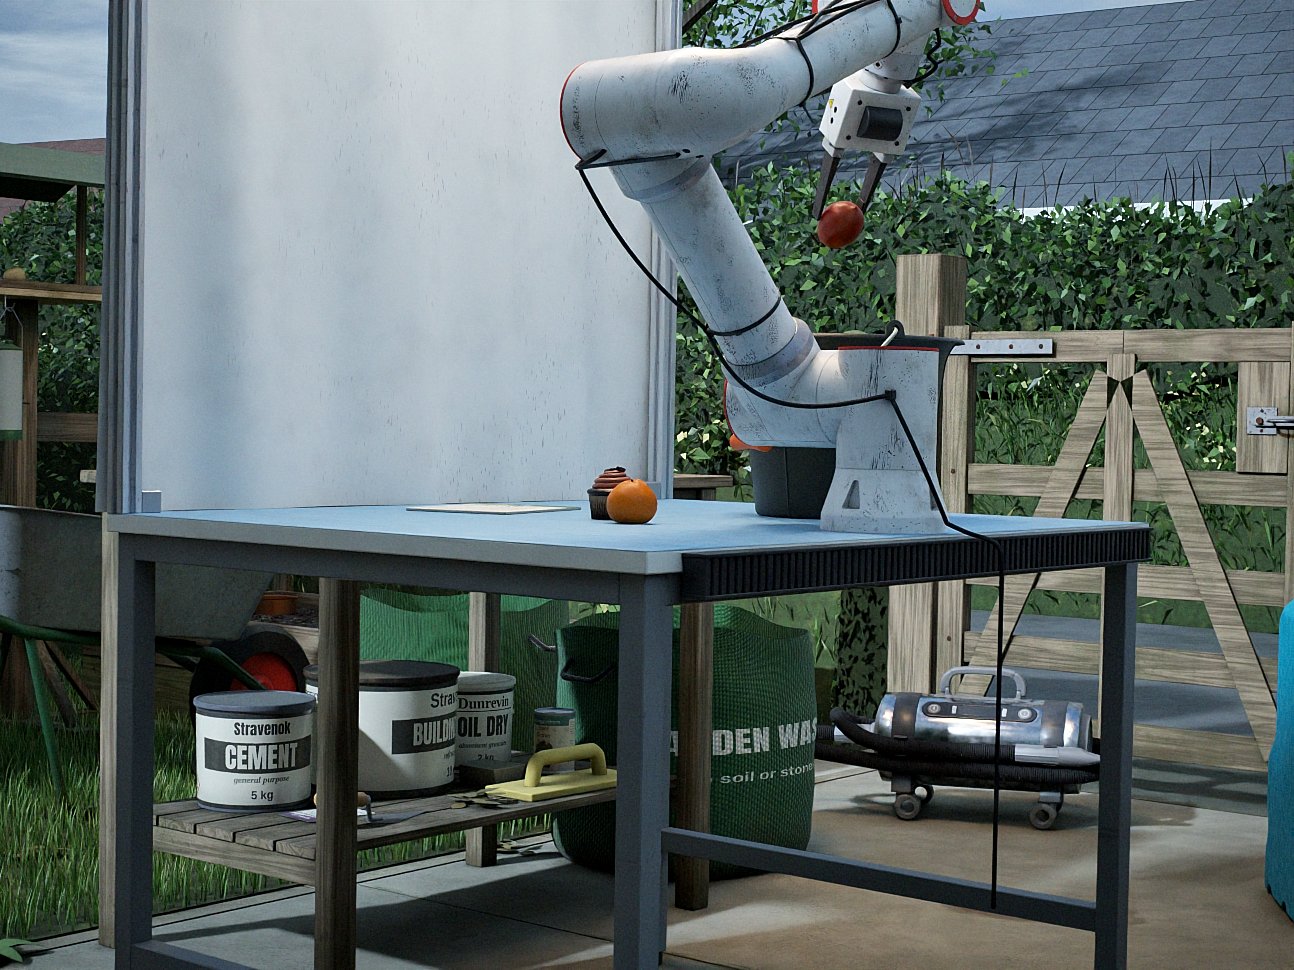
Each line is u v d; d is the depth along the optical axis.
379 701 3.409
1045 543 2.490
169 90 2.567
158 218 2.562
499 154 3.013
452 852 4.086
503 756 3.721
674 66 2.192
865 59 2.320
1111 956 2.762
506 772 3.550
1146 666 4.795
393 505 2.856
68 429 5.955
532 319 3.094
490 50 2.993
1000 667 2.342
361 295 2.822
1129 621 2.753
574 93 2.277
